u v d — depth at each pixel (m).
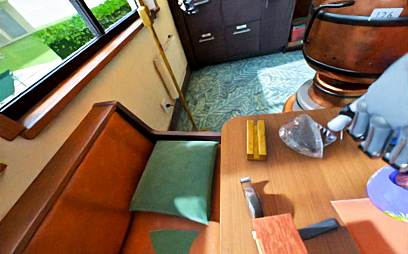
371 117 0.113
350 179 0.336
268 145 0.437
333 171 0.354
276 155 0.412
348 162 0.359
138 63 1.076
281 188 0.358
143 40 1.160
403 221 0.254
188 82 2.153
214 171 0.733
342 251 0.270
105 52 0.817
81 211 0.480
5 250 0.352
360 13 0.340
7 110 0.507
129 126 0.729
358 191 0.319
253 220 0.185
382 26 0.326
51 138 0.542
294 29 1.798
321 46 0.448
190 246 0.566
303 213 0.318
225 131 0.508
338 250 0.272
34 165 0.492
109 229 0.549
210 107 1.696
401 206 0.235
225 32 1.884
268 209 0.338
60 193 0.450
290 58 1.923
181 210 0.568
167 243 0.589
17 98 0.540
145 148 0.801
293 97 0.847
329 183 0.341
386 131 0.109
